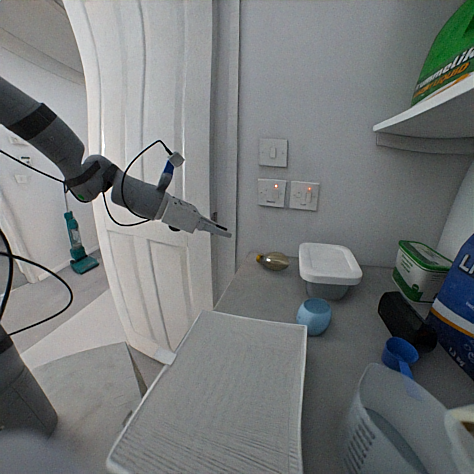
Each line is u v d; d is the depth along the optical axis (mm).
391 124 388
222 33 542
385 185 567
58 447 316
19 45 1589
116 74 693
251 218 734
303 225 690
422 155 498
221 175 715
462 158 471
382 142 512
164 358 260
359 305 471
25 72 1634
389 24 431
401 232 592
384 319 397
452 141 451
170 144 705
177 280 891
